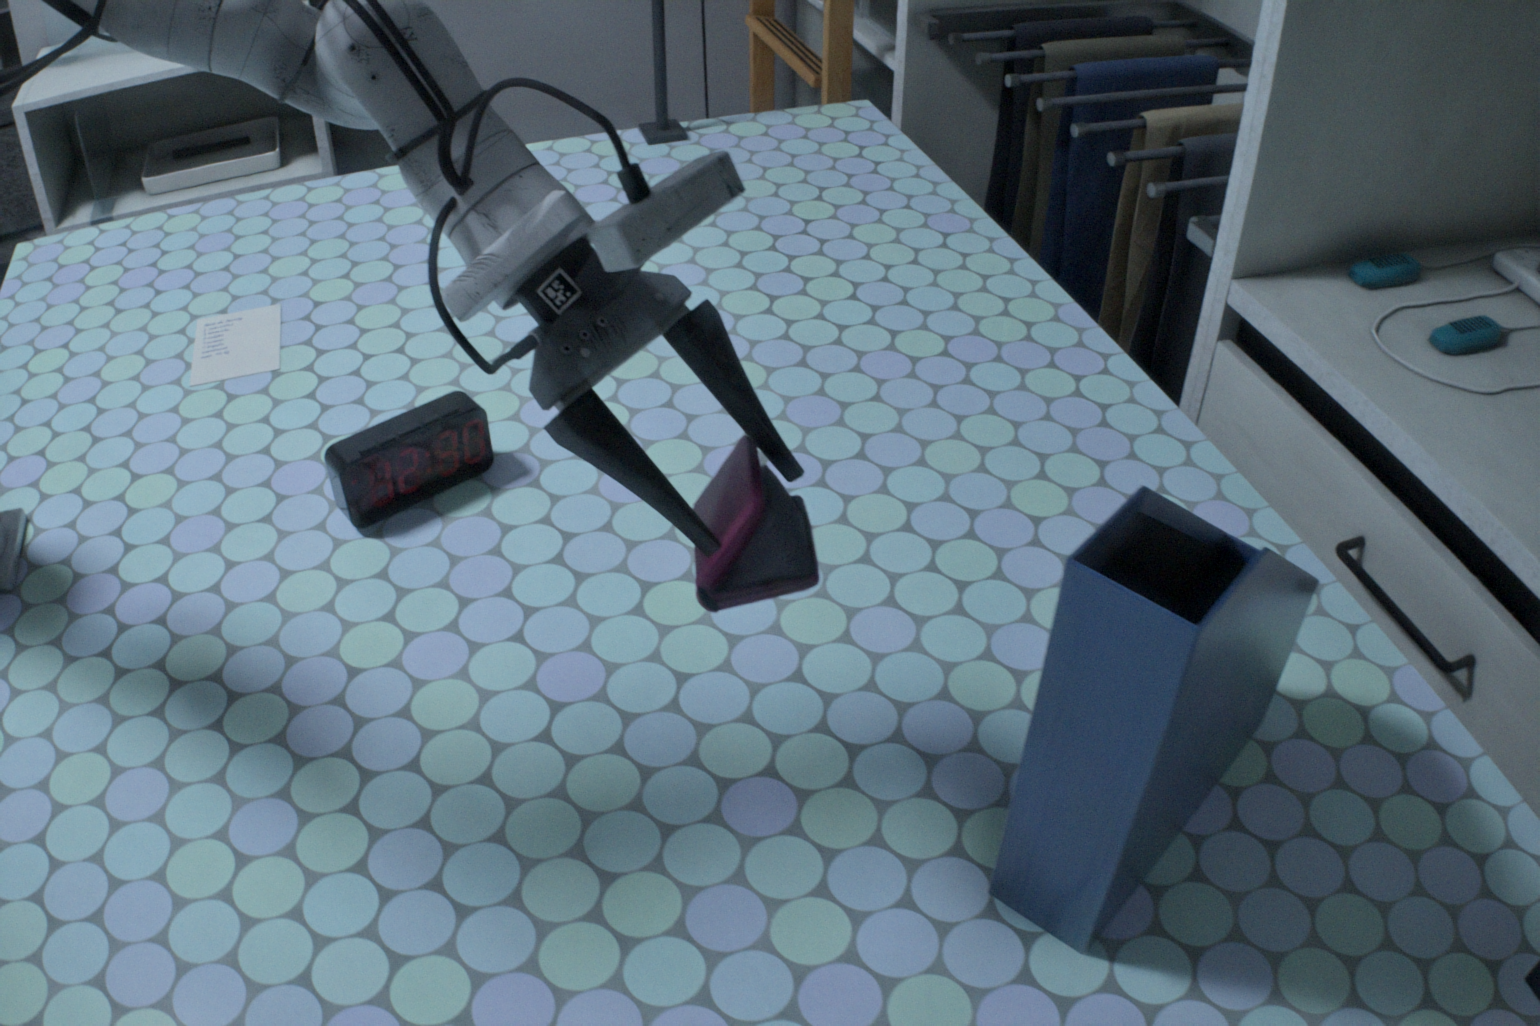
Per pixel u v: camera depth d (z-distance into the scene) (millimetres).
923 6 1956
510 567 1116
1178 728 687
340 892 849
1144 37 1908
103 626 1046
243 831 886
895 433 1272
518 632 1054
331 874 861
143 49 673
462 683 1009
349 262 1546
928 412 1300
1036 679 1016
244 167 1985
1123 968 808
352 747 953
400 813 906
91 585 1086
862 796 926
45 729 950
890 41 2123
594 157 1776
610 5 2307
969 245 1578
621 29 2345
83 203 1949
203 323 1436
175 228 1635
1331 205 1322
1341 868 862
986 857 883
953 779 938
